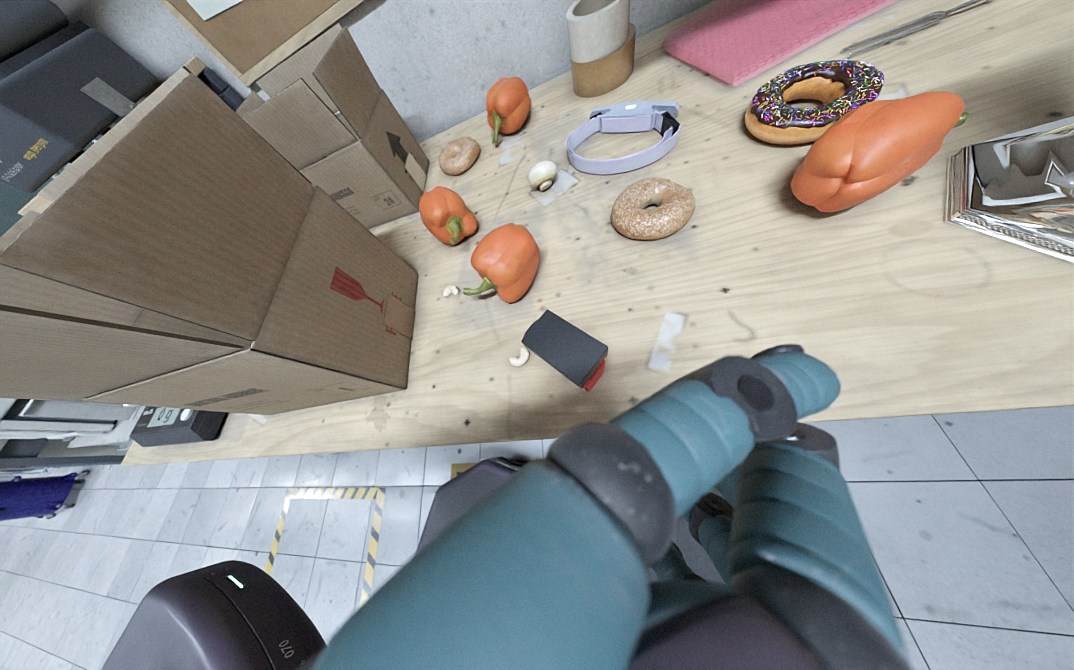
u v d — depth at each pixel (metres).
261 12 0.425
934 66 0.264
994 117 0.228
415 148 0.508
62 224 0.125
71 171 0.247
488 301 0.346
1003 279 0.187
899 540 0.677
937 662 0.594
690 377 0.057
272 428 0.396
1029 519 0.625
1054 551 0.598
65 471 2.458
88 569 1.773
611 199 0.342
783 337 0.219
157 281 0.152
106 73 0.408
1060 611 0.568
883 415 0.182
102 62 0.406
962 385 0.174
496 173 0.454
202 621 0.253
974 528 0.646
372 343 0.298
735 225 0.271
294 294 0.227
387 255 0.355
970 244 0.201
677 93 0.377
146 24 0.436
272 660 0.238
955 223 0.208
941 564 0.642
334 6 0.422
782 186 0.270
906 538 0.675
